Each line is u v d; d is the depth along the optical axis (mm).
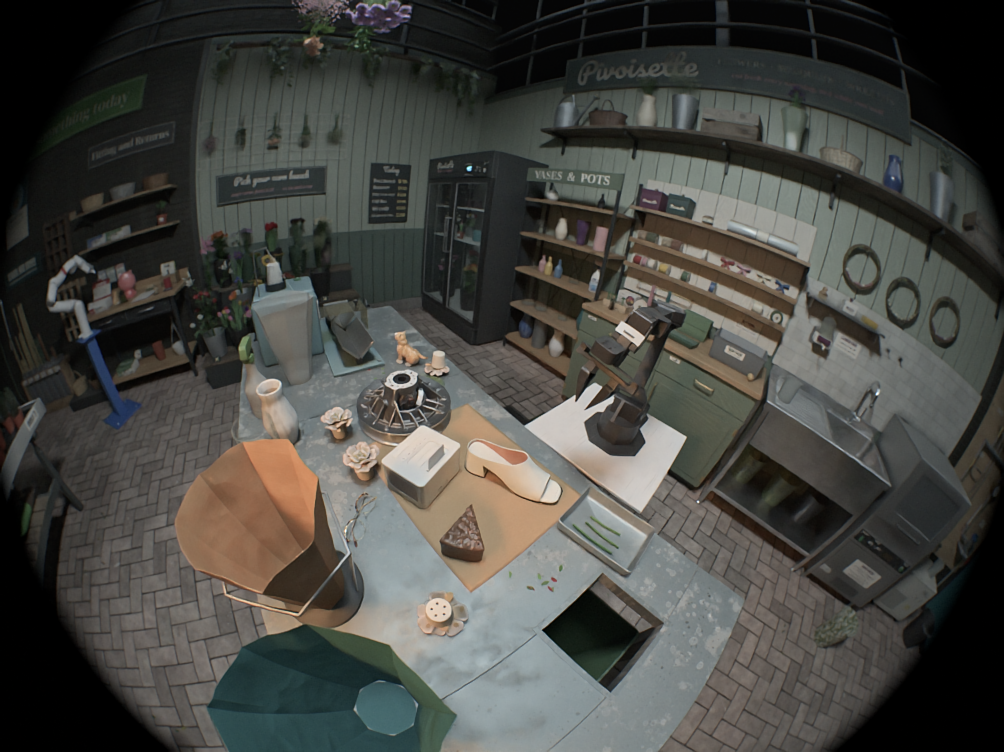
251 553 283
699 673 264
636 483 730
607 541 550
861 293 933
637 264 2111
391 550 485
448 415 862
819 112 739
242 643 555
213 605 628
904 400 717
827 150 751
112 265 1134
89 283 954
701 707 500
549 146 2540
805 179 1032
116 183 847
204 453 1328
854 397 1047
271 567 315
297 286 1017
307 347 1007
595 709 241
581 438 878
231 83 1225
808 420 1064
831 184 897
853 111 524
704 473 1581
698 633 341
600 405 1042
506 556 514
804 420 1061
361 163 2591
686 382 1609
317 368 975
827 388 1214
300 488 349
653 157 1830
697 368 1536
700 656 296
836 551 779
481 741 193
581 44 1842
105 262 1056
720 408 1459
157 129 933
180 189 1433
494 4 2183
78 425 808
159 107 820
